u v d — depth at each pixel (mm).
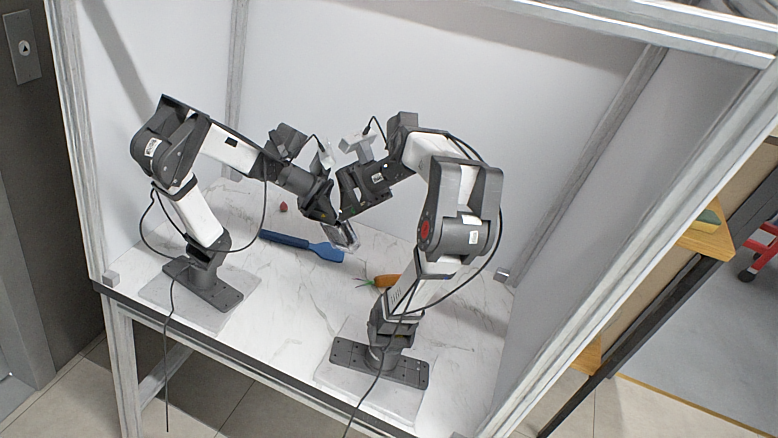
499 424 821
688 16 437
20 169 1304
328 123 1281
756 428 2005
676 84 754
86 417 1704
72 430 1664
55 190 1446
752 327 2470
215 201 1410
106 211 1077
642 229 551
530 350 891
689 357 2262
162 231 1283
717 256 1226
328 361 1011
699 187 506
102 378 1826
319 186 1095
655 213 536
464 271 1303
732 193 1558
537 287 1051
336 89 1221
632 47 922
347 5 1101
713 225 1244
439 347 1095
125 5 887
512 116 1078
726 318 2499
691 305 2544
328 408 1021
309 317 1117
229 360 1083
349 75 1187
